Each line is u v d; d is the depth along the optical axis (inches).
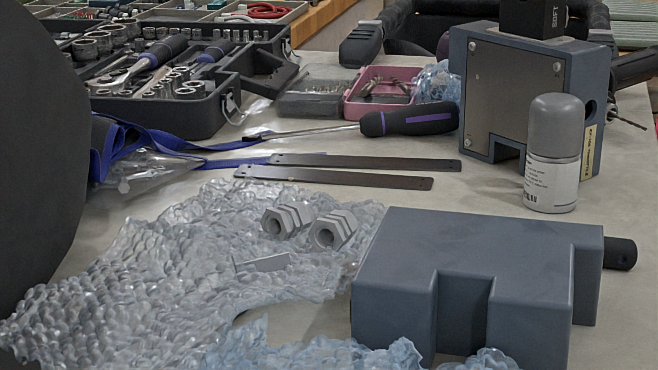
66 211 24.27
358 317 20.49
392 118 35.82
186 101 35.49
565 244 21.72
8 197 21.96
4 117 21.99
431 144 35.31
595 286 21.95
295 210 26.99
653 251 26.21
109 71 43.46
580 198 29.99
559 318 19.11
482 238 22.13
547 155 28.13
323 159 33.67
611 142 35.12
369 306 20.30
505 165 33.00
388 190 30.99
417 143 35.46
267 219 26.94
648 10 140.55
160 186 31.76
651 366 20.71
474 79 32.70
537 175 28.57
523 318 19.34
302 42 62.21
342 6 68.85
